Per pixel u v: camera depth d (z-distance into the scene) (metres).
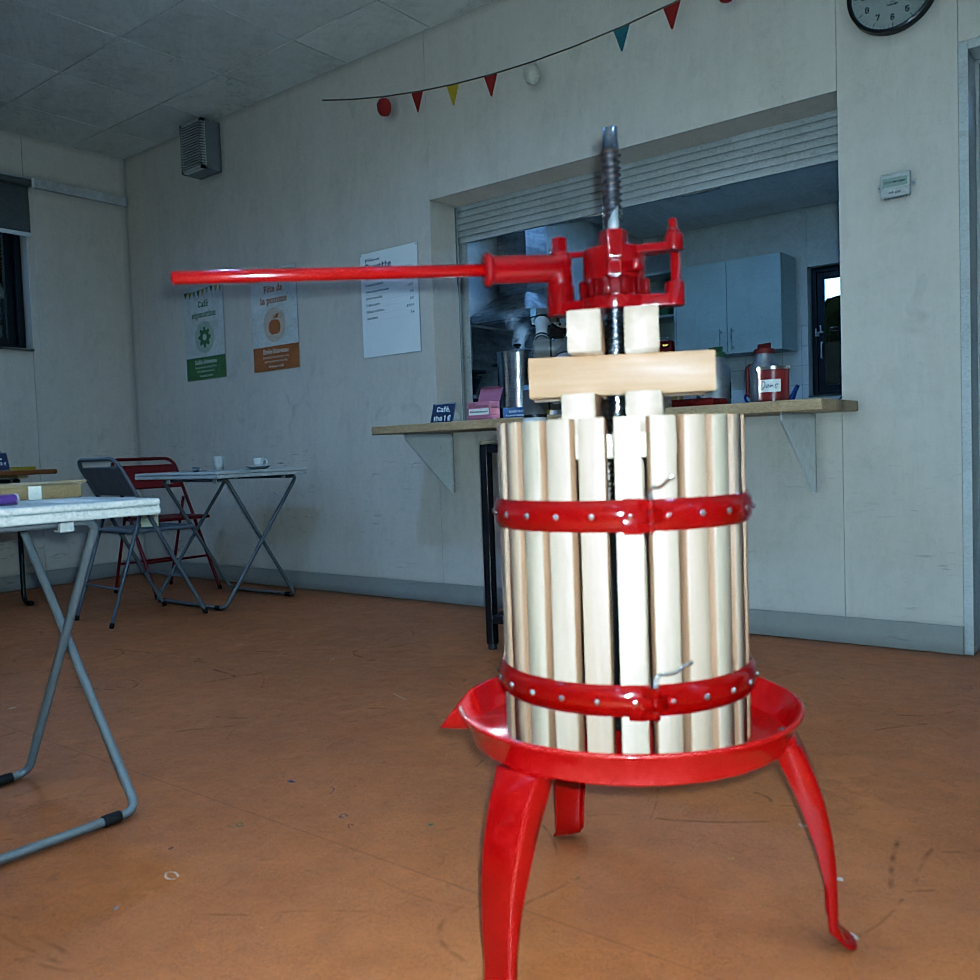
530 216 4.496
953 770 2.068
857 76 3.256
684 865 1.649
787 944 1.379
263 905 1.558
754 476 3.582
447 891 1.584
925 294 3.160
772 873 1.607
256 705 2.825
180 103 5.314
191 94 5.189
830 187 6.367
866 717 2.483
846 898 1.510
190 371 5.897
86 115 5.445
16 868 1.736
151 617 4.505
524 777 1.258
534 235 6.063
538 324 3.658
